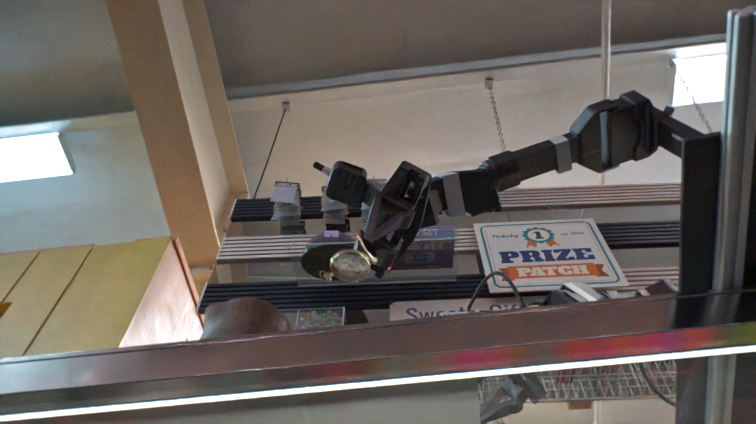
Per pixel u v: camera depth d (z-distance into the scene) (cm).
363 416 72.9
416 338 63.5
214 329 81.5
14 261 247.7
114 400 64.4
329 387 65.0
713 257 64.9
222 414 72.5
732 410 75.8
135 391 63.7
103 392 63.8
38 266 242.8
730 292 63.7
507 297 228.2
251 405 71.8
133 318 210.6
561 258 239.6
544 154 98.5
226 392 65.0
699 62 360.2
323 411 72.4
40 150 383.7
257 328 81.4
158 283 233.2
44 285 232.0
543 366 64.6
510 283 104.1
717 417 73.5
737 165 57.5
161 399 66.2
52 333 209.0
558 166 99.7
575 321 62.9
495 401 100.5
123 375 64.0
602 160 104.5
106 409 67.6
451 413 72.7
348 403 71.8
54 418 72.6
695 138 58.4
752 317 60.6
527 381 102.5
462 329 63.8
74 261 242.8
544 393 100.3
